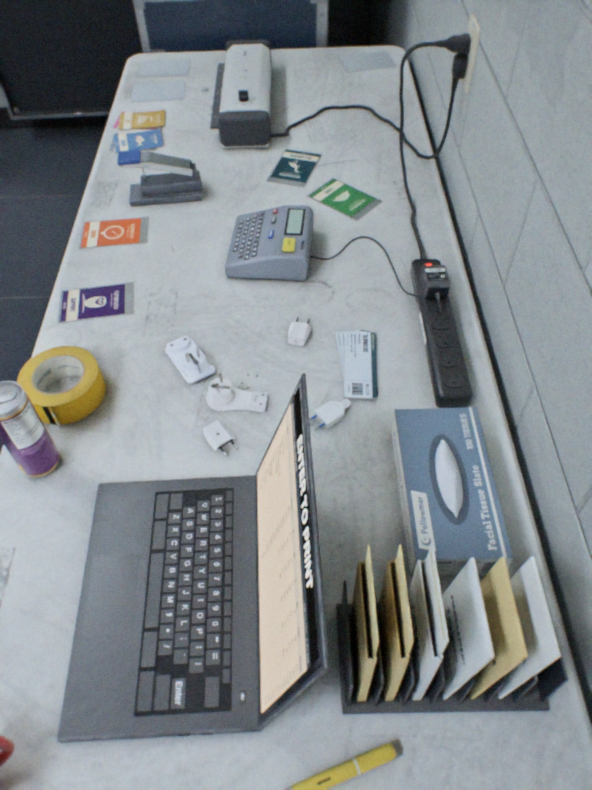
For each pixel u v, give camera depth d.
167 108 1.571
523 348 0.949
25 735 0.710
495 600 0.666
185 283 1.170
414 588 0.684
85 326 1.107
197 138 1.481
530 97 0.896
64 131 2.951
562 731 0.699
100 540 0.840
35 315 2.195
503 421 0.960
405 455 0.865
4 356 2.080
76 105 2.751
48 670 0.753
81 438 0.960
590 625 0.750
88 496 0.897
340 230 1.255
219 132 1.414
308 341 1.072
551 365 0.846
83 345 1.079
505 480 0.896
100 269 1.200
